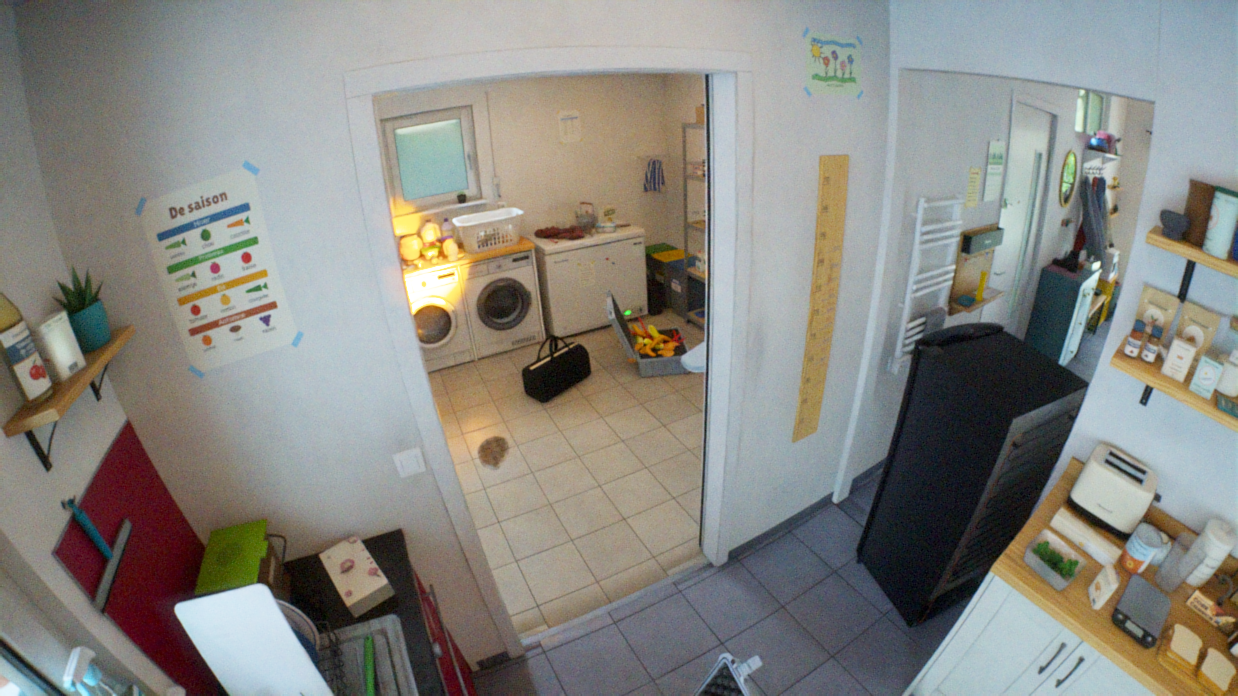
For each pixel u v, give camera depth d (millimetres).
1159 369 877
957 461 1471
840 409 2230
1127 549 917
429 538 1404
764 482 2142
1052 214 3011
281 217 900
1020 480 1392
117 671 494
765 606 2008
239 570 896
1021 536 1127
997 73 1222
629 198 4935
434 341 3915
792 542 2329
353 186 960
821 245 1717
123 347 773
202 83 693
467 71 975
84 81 529
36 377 439
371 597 1067
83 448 613
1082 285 2898
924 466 1646
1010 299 3056
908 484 1746
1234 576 714
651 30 1139
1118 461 1063
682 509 2599
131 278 743
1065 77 1020
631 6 1088
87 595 482
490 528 2504
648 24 1129
